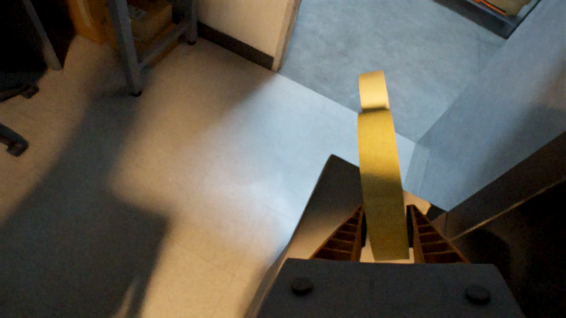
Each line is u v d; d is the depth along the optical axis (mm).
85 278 994
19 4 1144
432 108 1930
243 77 1704
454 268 86
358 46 2107
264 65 1768
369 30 2252
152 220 1170
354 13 2338
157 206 1206
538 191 226
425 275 84
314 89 1779
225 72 1695
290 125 1594
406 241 164
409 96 1940
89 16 1455
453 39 2497
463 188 930
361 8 2406
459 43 2486
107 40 1631
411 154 1671
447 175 1096
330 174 421
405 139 1722
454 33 2561
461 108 1288
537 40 901
